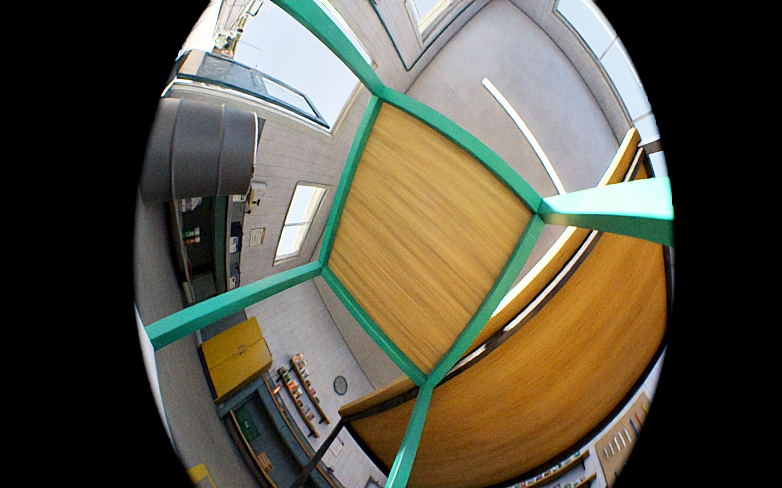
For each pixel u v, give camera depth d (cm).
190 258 99.2
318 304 362.5
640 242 16.8
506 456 43.9
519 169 188.4
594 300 27.6
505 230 29.6
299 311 313.4
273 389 183.5
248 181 71.5
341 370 320.5
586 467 59.1
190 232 72.9
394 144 35.9
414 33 152.6
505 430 43.2
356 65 23.4
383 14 113.2
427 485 64.1
